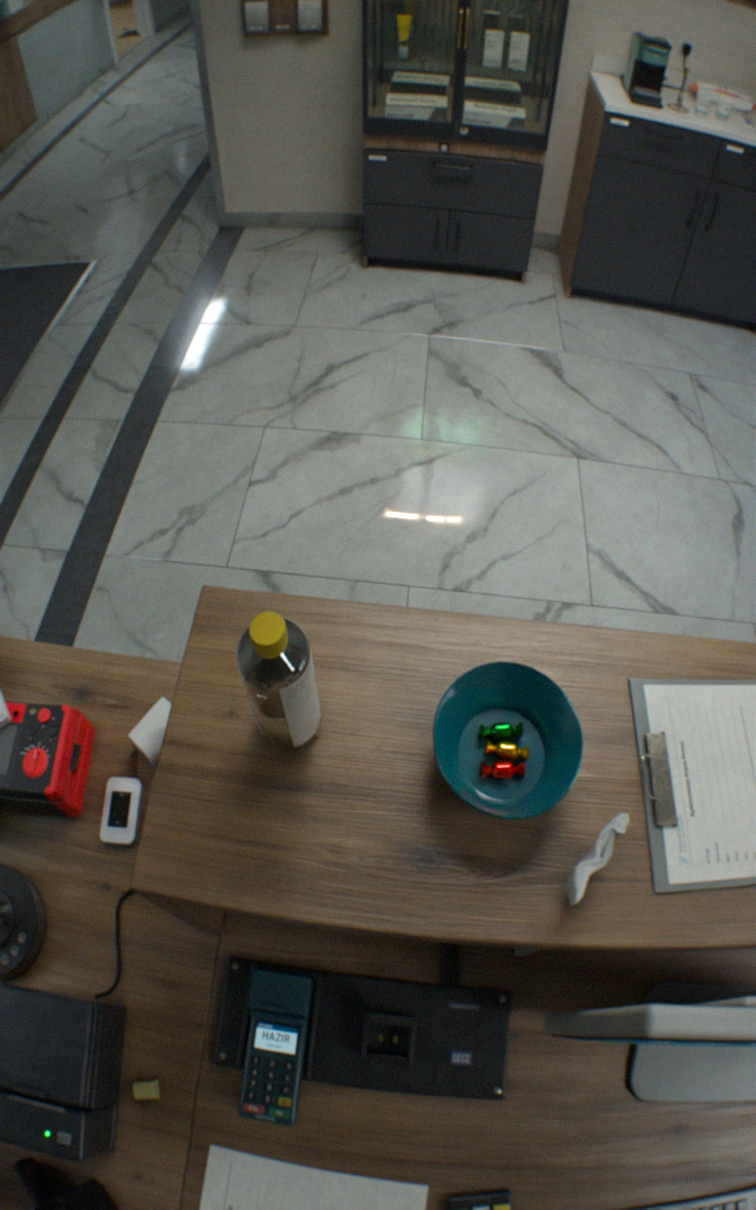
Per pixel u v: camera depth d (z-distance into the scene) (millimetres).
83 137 4118
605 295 2879
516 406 2476
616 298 2880
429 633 747
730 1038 421
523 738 675
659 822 622
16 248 3235
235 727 686
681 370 2641
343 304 2816
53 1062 640
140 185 3564
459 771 649
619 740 679
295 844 623
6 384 2577
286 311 2790
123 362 2625
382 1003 797
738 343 2781
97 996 771
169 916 862
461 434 2390
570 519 2190
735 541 2157
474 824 635
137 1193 661
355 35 2393
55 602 2004
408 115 2440
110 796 934
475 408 2465
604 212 2496
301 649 623
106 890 876
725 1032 422
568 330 2751
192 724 686
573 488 2263
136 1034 774
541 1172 686
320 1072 749
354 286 2894
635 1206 652
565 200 2905
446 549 2119
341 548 2118
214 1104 732
